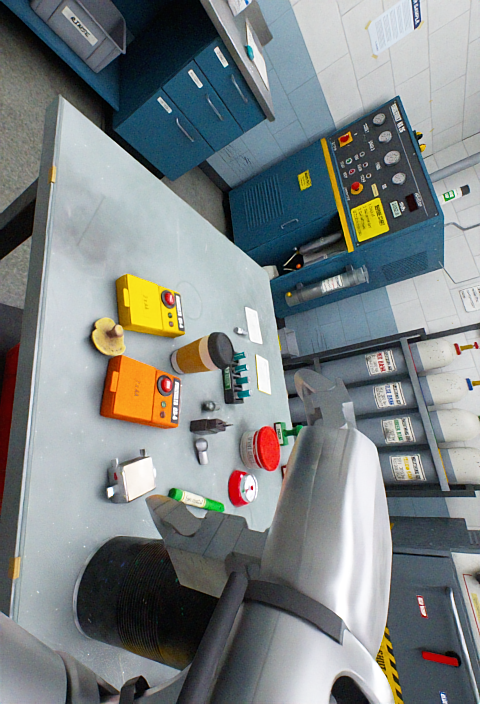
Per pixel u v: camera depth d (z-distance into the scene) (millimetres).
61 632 327
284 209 2585
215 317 740
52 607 326
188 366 546
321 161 2486
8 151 1339
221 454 628
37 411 361
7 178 1305
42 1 1406
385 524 149
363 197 2256
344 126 2459
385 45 2052
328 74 2187
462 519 2220
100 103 1914
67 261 443
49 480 353
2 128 1342
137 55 1808
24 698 68
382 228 2136
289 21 1888
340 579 107
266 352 932
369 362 2574
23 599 307
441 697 1595
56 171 467
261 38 1936
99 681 94
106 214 529
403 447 2569
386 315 2848
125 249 546
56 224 443
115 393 421
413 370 2379
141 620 289
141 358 514
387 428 2407
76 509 370
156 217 644
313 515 122
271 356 955
